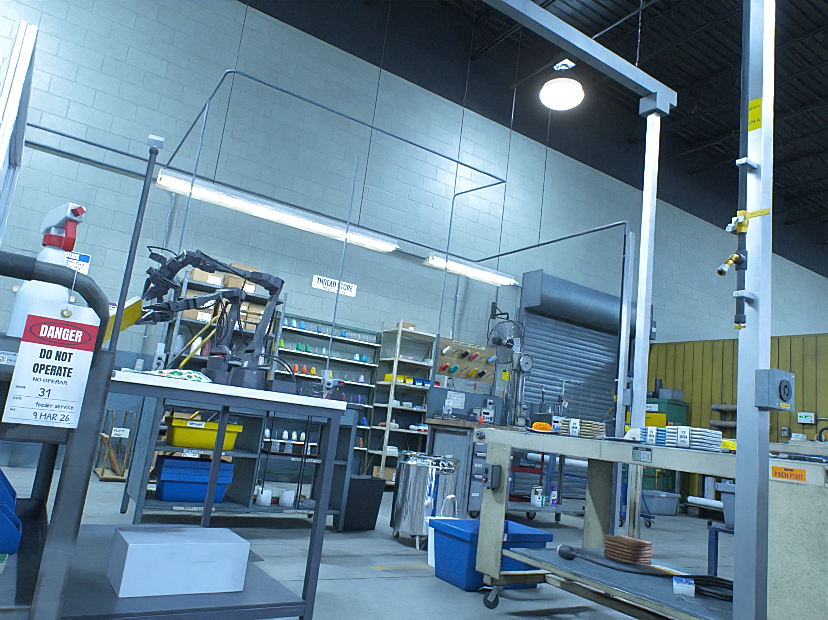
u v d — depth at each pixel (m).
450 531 3.281
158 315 2.283
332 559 3.506
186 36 6.884
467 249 8.815
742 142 1.782
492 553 2.867
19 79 1.576
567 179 10.103
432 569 3.556
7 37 5.936
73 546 0.777
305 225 6.105
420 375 8.179
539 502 5.890
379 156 8.141
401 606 2.757
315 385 4.755
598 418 9.905
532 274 9.168
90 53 6.327
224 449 4.088
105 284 6.207
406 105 8.457
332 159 7.752
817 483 1.781
